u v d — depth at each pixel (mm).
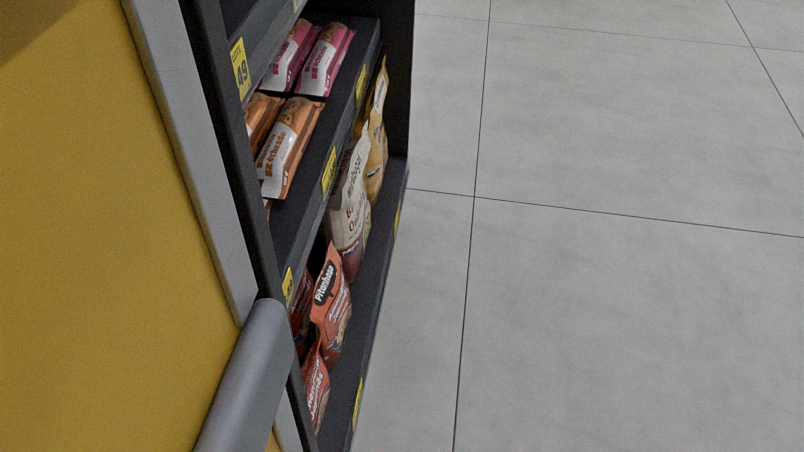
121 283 158
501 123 1455
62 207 130
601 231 1199
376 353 978
